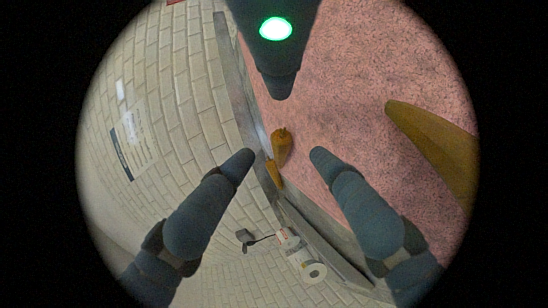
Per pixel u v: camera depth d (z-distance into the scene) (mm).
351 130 66
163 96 179
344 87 52
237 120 337
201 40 148
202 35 135
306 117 109
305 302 194
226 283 350
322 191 138
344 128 71
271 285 362
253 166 409
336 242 146
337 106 67
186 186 322
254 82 190
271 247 677
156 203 245
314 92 80
